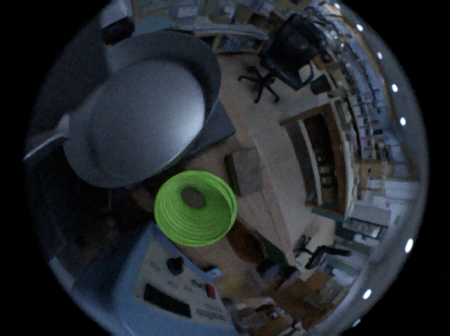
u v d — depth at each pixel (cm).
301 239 166.6
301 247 158.9
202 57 13.2
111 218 14.3
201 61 14.1
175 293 8.4
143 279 6.5
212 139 18.9
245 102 118.3
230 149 24.7
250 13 44.5
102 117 11.4
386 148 106.6
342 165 78.2
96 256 7.6
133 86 13.1
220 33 63.5
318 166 122.2
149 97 14.4
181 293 9.2
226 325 6.7
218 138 19.2
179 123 16.5
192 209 21.0
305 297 18.0
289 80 76.4
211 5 34.6
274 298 25.9
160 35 8.5
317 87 152.0
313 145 113.2
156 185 20.0
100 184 7.8
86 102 7.9
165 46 11.5
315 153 119.3
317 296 15.5
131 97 13.3
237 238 26.0
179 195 20.0
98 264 5.4
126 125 13.5
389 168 78.0
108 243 12.6
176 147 16.5
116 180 11.5
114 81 11.1
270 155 130.1
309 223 170.7
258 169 23.2
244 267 27.4
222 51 96.3
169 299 6.4
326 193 119.8
